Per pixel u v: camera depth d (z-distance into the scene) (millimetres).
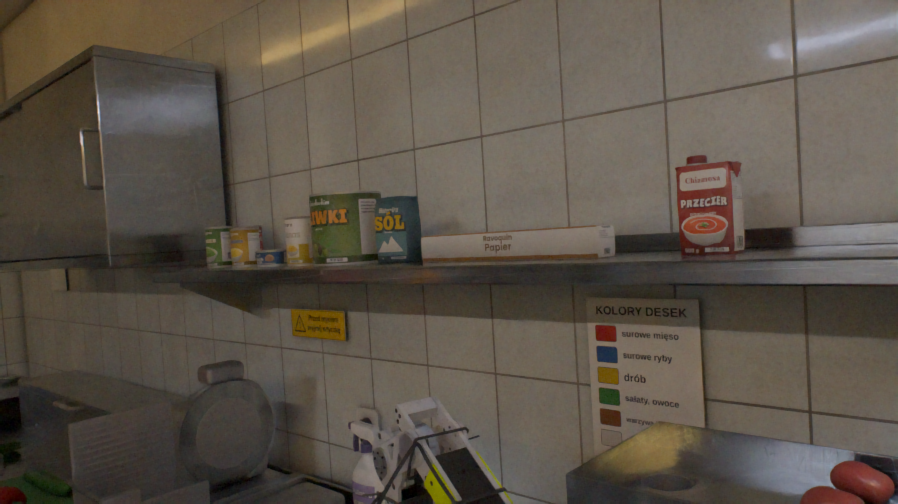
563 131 1244
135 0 2436
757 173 1017
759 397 1036
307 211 1805
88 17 2744
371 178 1619
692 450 956
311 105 1762
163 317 2452
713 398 1085
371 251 1375
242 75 1980
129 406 2143
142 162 1859
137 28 2440
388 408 1633
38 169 2151
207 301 2217
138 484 1450
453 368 1475
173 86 1930
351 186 1672
